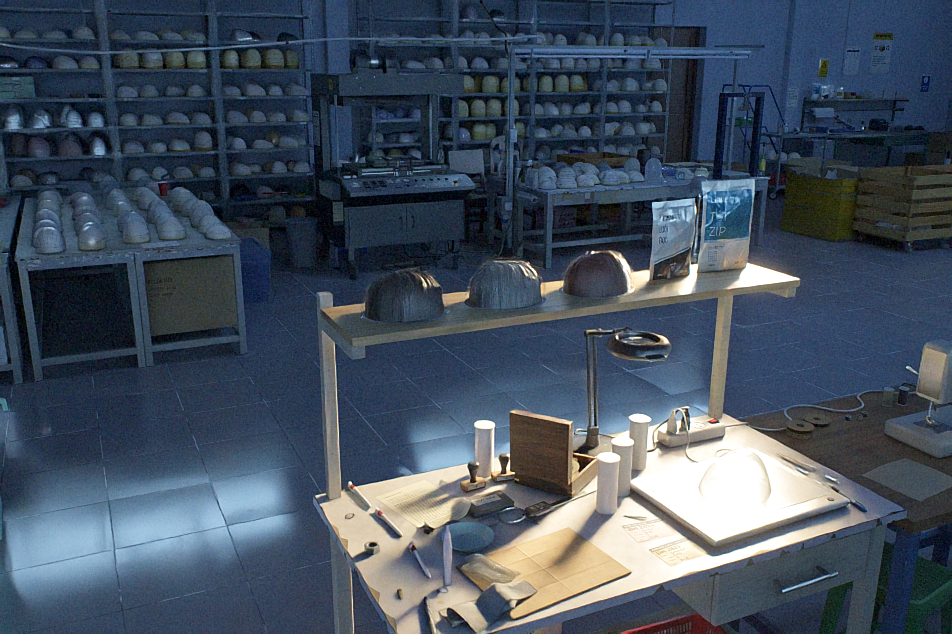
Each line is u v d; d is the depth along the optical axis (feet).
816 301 22.495
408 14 33.056
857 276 25.139
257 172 31.120
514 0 34.330
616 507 6.699
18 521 11.638
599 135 35.922
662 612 8.821
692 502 6.694
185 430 14.516
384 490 7.010
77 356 16.865
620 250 28.445
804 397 16.059
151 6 29.259
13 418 14.964
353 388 16.398
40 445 13.925
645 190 26.662
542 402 15.770
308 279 24.511
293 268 25.794
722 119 27.489
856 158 44.988
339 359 17.982
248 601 9.944
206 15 29.338
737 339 19.393
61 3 28.126
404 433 14.434
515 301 6.416
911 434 8.108
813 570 6.593
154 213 19.237
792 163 34.001
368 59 23.635
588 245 29.192
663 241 7.179
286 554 10.892
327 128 24.938
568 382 16.753
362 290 23.373
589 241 27.405
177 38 28.313
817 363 17.872
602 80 35.312
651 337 6.736
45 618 9.627
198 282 18.151
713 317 21.047
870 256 27.729
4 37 26.220
